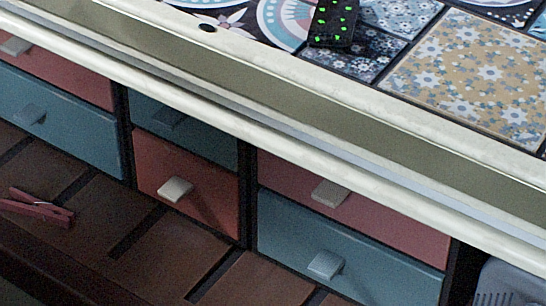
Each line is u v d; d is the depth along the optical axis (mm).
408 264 748
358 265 782
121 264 849
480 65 570
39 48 868
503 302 717
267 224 820
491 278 713
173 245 866
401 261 750
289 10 608
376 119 517
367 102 521
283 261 836
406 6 613
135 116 841
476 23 601
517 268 695
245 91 564
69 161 943
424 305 763
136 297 822
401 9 610
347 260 786
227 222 851
